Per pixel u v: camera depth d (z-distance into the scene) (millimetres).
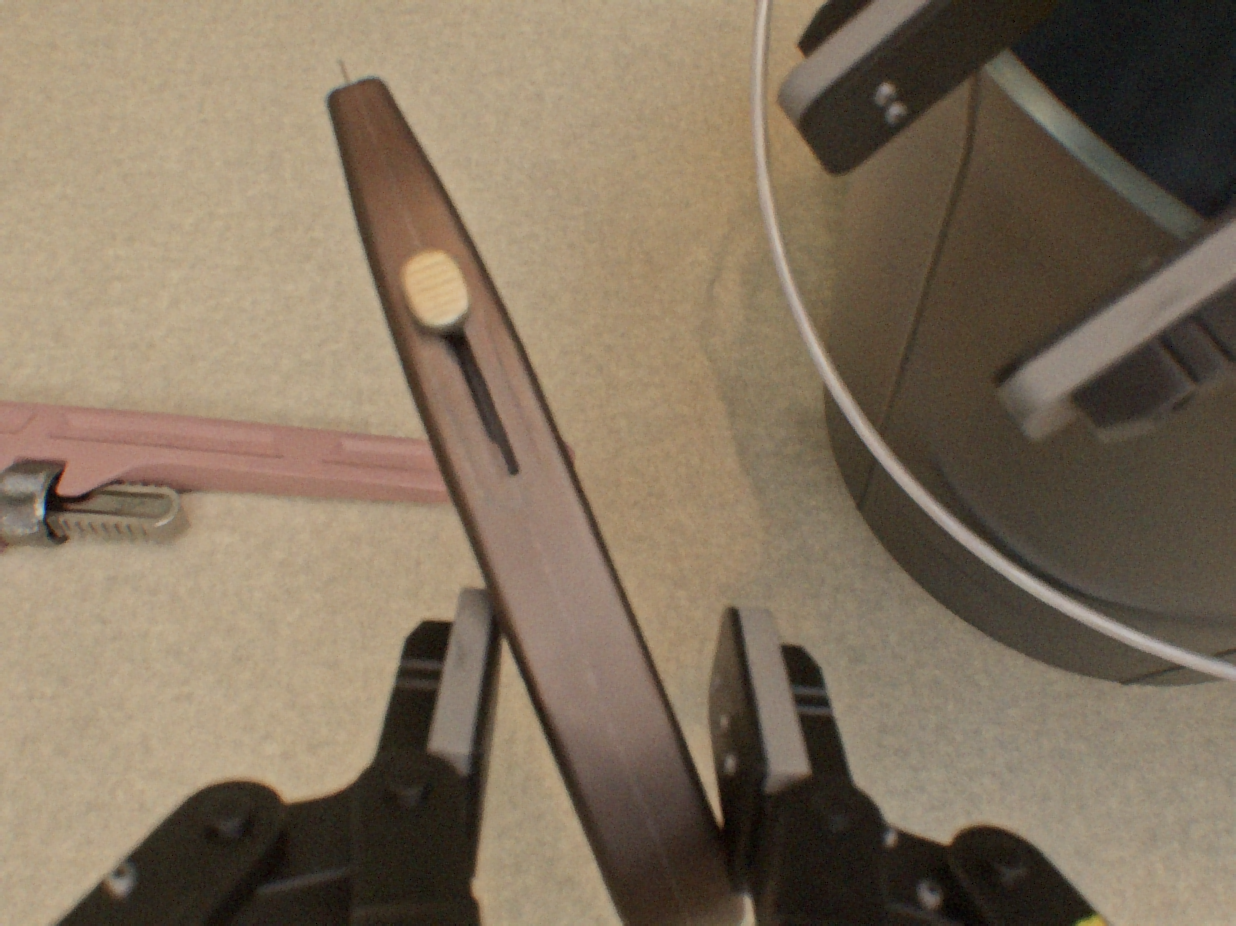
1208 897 356
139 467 381
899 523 381
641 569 399
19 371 421
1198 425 225
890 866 124
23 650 369
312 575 389
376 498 396
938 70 144
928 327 287
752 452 426
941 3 130
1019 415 125
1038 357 122
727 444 427
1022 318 245
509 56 525
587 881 345
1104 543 288
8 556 384
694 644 386
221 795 115
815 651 388
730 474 421
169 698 364
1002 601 360
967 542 331
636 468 419
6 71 497
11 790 347
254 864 110
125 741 356
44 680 364
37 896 332
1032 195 215
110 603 379
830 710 148
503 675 376
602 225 477
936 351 290
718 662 164
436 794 120
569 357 442
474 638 147
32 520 365
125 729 358
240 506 400
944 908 119
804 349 452
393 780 119
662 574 398
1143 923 351
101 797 347
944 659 390
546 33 535
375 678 372
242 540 393
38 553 386
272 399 423
